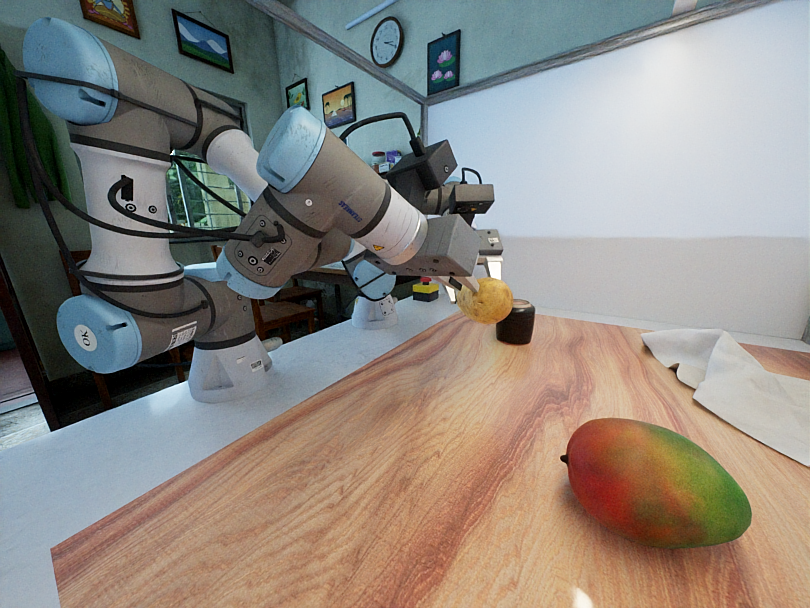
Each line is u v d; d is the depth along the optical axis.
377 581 0.214
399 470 0.311
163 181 0.313
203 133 0.335
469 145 0.917
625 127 0.695
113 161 0.270
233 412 0.419
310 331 2.018
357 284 0.593
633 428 0.241
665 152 0.665
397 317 0.786
